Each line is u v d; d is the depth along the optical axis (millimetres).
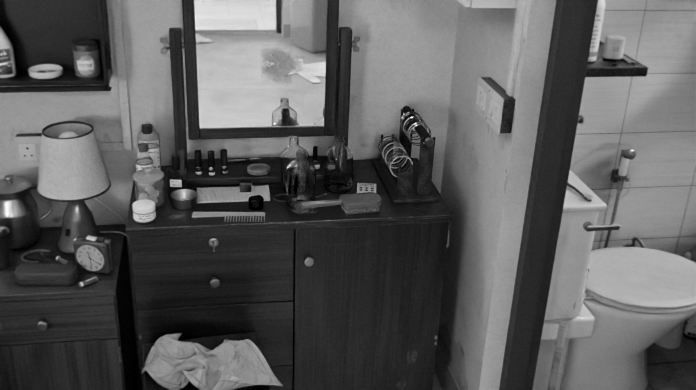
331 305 2245
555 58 1875
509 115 1977
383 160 2455
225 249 2116
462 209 2410
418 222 2171
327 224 2128
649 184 2741
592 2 1841
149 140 2311
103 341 2197
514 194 2061
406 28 2375
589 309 2474
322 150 2497
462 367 2469
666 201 2783
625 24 2475
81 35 2223
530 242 2084
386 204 2221
